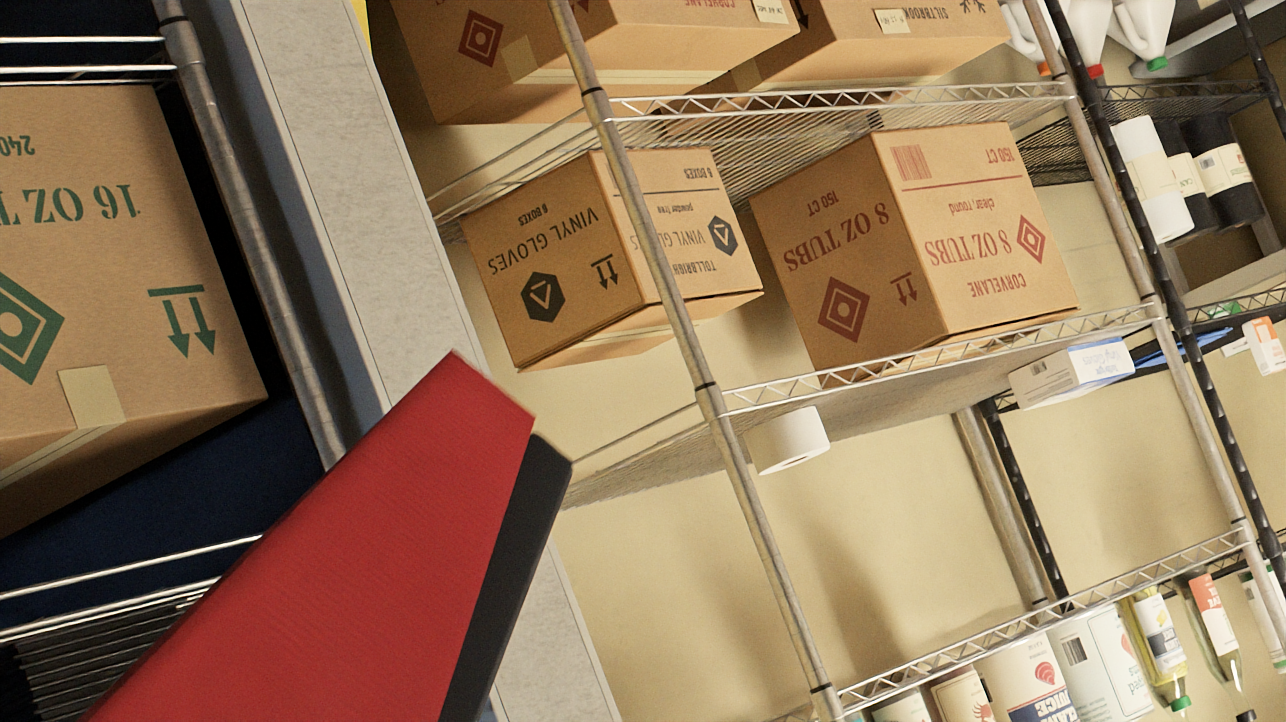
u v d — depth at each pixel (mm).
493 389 77
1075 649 3773
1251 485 4248
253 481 2304
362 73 2352
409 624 62
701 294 3378
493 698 2192
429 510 68
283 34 2286
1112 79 5422
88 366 2046
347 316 2221
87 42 2143
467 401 75
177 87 2301
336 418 2237
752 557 3813
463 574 66
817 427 3416
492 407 76
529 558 72
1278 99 4961
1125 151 4585
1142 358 4508
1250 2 5168
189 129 2300
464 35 3441
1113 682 3779
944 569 4217
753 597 3780
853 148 3882
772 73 3862
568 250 3307
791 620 3116
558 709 2251
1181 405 5124
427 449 70
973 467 4406
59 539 2422
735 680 3675
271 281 2197
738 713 3654
